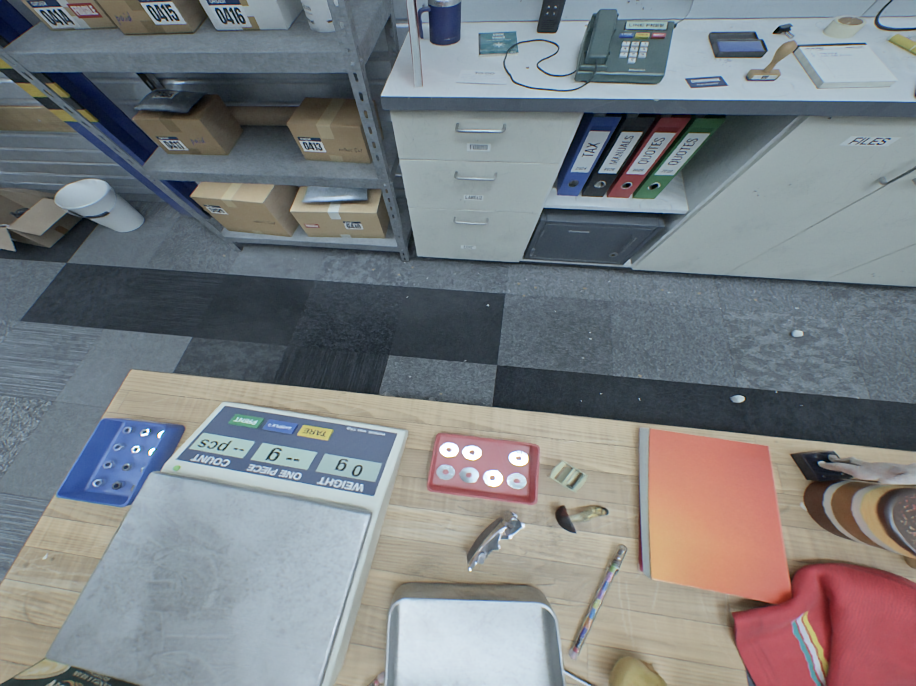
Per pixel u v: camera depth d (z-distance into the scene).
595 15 0.752
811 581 0.322
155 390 0.471
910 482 0.292
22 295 1.709
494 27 0.896
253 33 0.796
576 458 0.401
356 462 0.359
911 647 0.294
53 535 0.397
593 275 1.565
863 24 0.761
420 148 0.944
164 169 1.202
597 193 1.130
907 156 0.806
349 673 0.328
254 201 1.355
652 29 0.742
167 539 0.309
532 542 0.367
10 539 1.214
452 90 0.781
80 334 1.585
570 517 0.357
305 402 0.451
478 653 0.327
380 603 0.351
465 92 0.774
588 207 1.136
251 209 1.412
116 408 0.463
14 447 1.363
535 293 1.540
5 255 1.840
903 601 0.297
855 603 0.304
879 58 0.741
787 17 0.835
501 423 0.424
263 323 1.553
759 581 0.325
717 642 0.322
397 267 1.650
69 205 1.700
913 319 1.382
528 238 1.339
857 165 0.844
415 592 0.331
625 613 0.336
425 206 1.193
